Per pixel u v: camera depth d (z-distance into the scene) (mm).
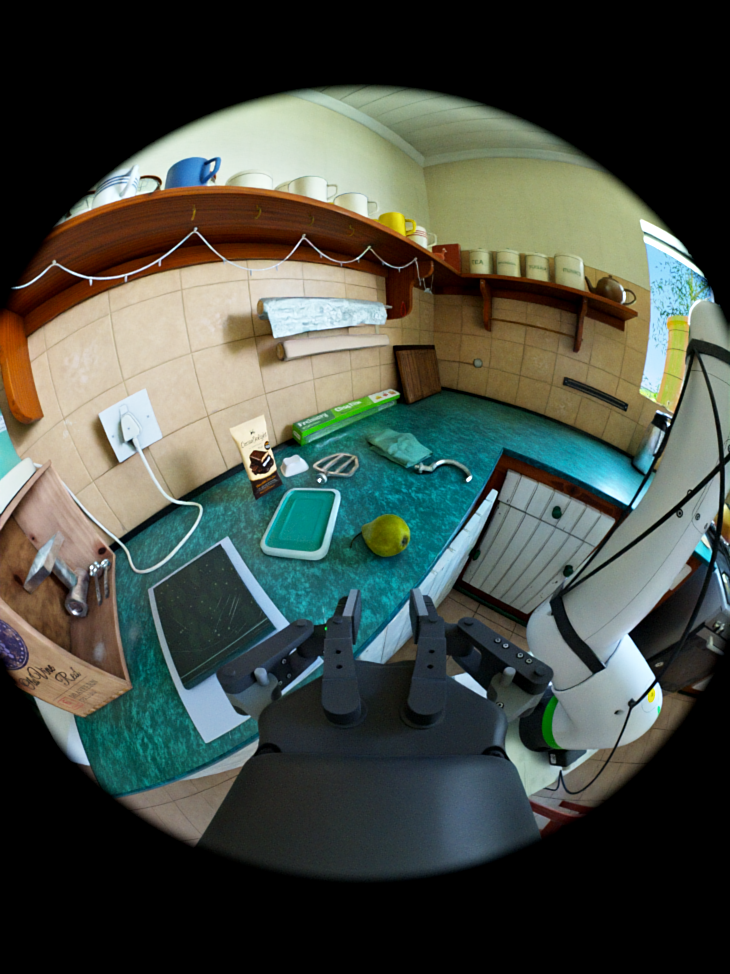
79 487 235
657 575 69
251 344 466
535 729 142
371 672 68
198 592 268
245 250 296
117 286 140
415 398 979
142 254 129
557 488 558
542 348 713
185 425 427
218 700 154
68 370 138
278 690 63
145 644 188
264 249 324
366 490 486
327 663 68
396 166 288
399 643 655
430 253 464
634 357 367
